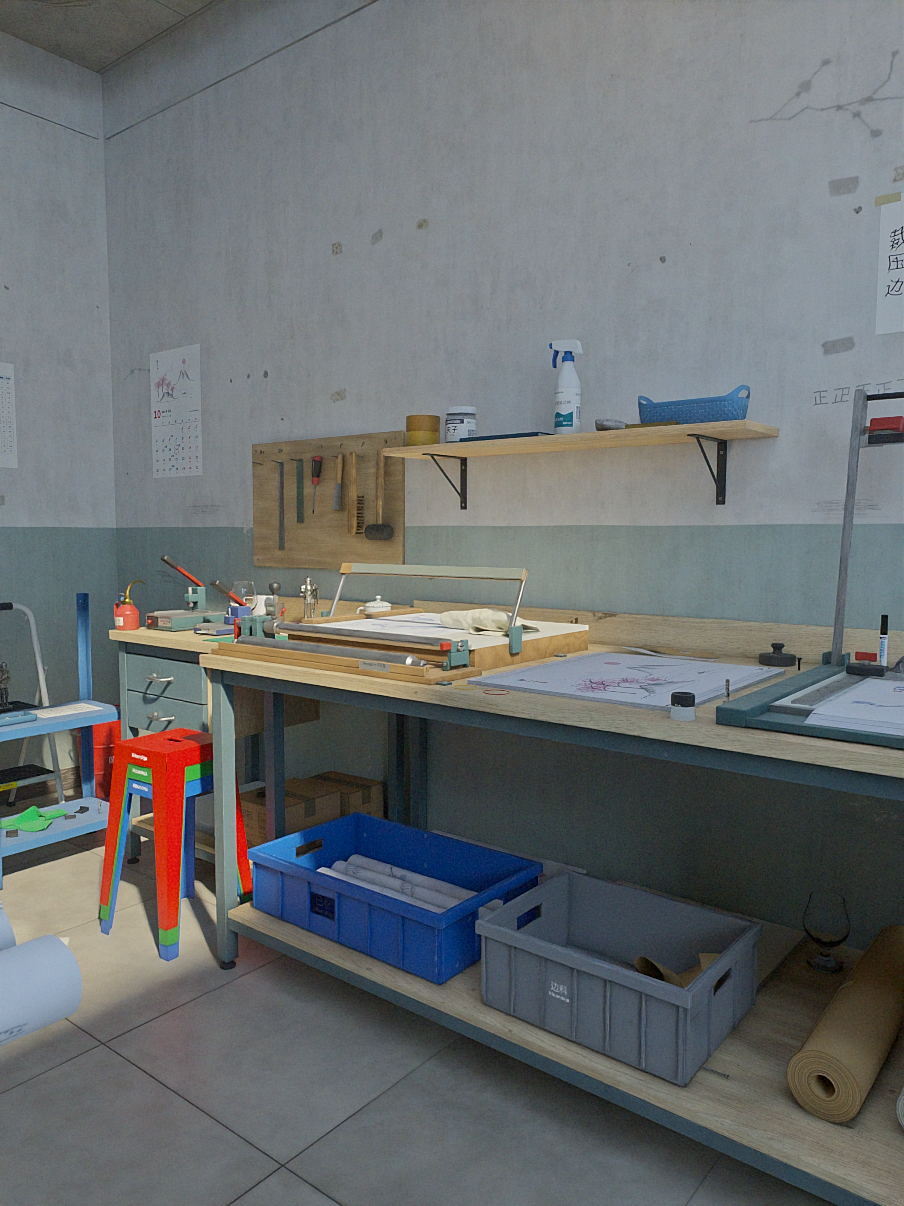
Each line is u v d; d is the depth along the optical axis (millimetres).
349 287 2980
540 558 2570
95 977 2240
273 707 2475
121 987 2191
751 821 2226
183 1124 1686
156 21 3418
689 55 2201
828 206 2022
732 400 2067
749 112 2119
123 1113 1718
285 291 3179
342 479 3038
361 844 2535
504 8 2528
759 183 2115
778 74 2072
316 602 3150
